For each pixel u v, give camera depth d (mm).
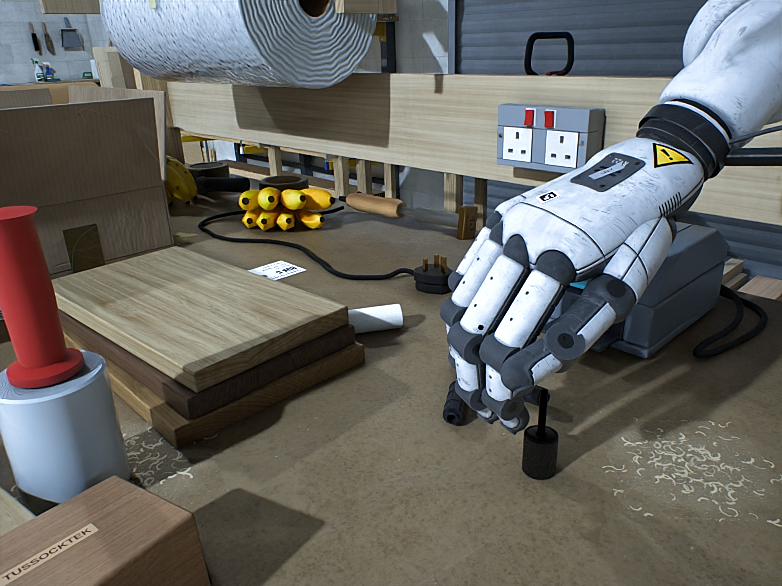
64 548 334
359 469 484
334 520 433
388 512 439
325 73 988
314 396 587
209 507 449
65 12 1505
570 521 426
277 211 1141
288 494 460
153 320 616
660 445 500
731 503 436
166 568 342
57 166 865
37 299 403
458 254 965
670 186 399
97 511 362
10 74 7349
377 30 4031
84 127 868
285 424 545
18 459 420
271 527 429
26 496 434
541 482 464
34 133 827
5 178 825
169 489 469
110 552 328
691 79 430
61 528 350
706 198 764
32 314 404
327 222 1161
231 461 498
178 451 512
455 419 530
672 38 2855
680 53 2847
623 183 403
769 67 406
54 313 417
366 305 787
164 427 522
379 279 867
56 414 410
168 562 342
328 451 507
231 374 543
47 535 346
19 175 836
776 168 700
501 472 476
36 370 416
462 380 424
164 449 516
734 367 614
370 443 515
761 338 670
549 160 854
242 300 658
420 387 597
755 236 2820
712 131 410
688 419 534
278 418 554
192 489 468
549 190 428
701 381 591
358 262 943
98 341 632
